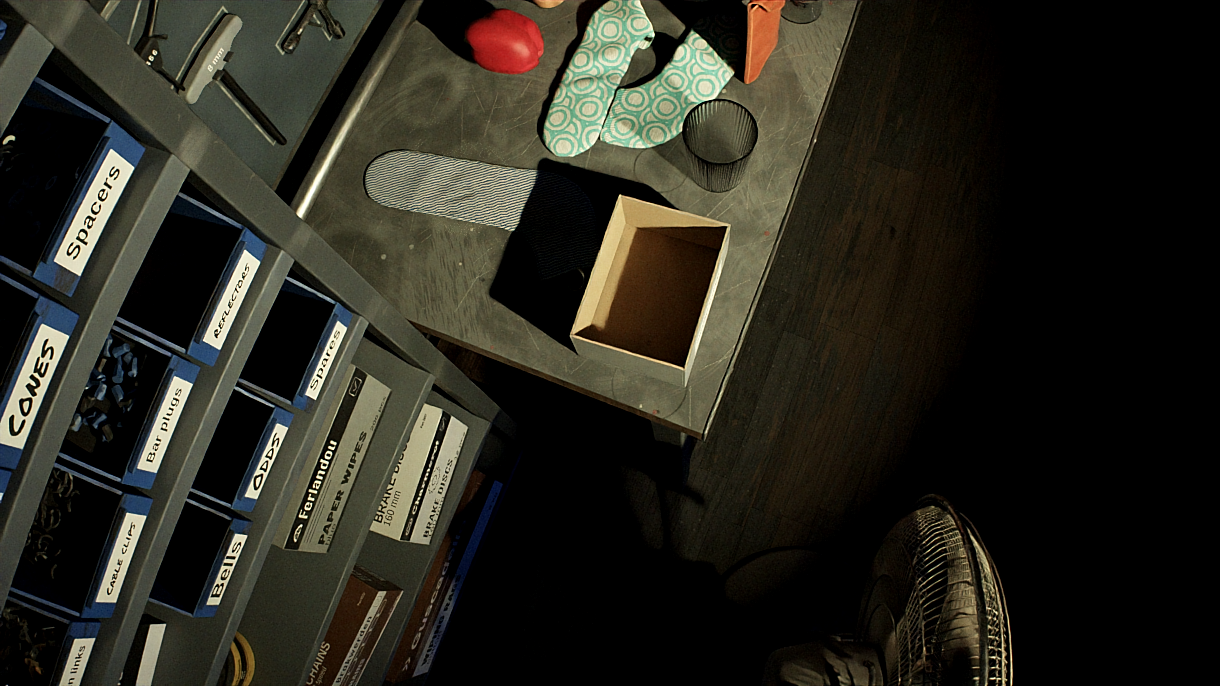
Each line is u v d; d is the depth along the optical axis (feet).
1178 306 5.525
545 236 3.145
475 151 3.276
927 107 6.122
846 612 5.178
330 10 3.183
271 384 2.660
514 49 3.155
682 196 3.143
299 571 3.320
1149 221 5.715
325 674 3.902
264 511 2.568
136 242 1.585
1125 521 5.193
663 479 5.133
